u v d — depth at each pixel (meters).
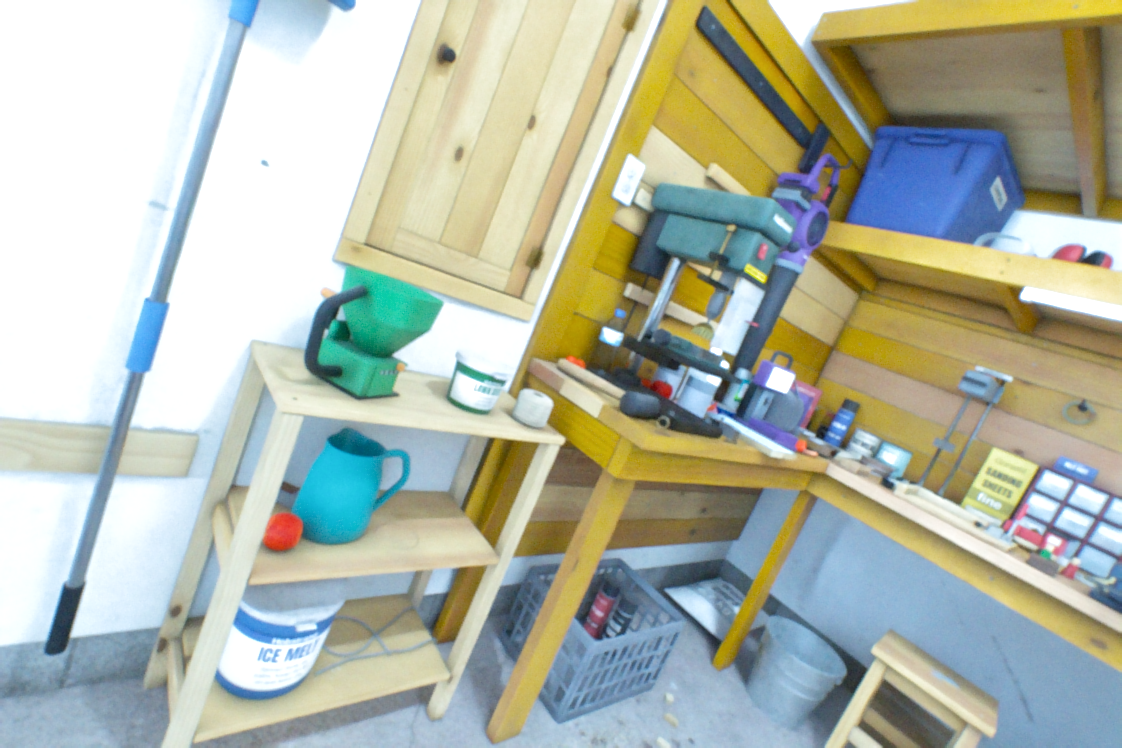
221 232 0.932
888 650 1.657
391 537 1.143
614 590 1.832
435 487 1.427
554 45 1.173
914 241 1.734
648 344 1.328
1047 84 1.498
